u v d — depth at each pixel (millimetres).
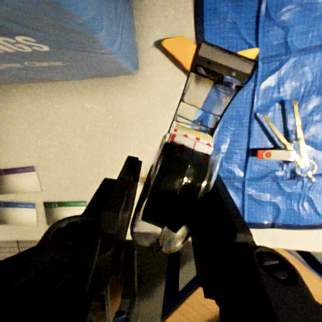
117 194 57
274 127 365
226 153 400
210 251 65
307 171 394
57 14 174
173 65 372
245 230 56
